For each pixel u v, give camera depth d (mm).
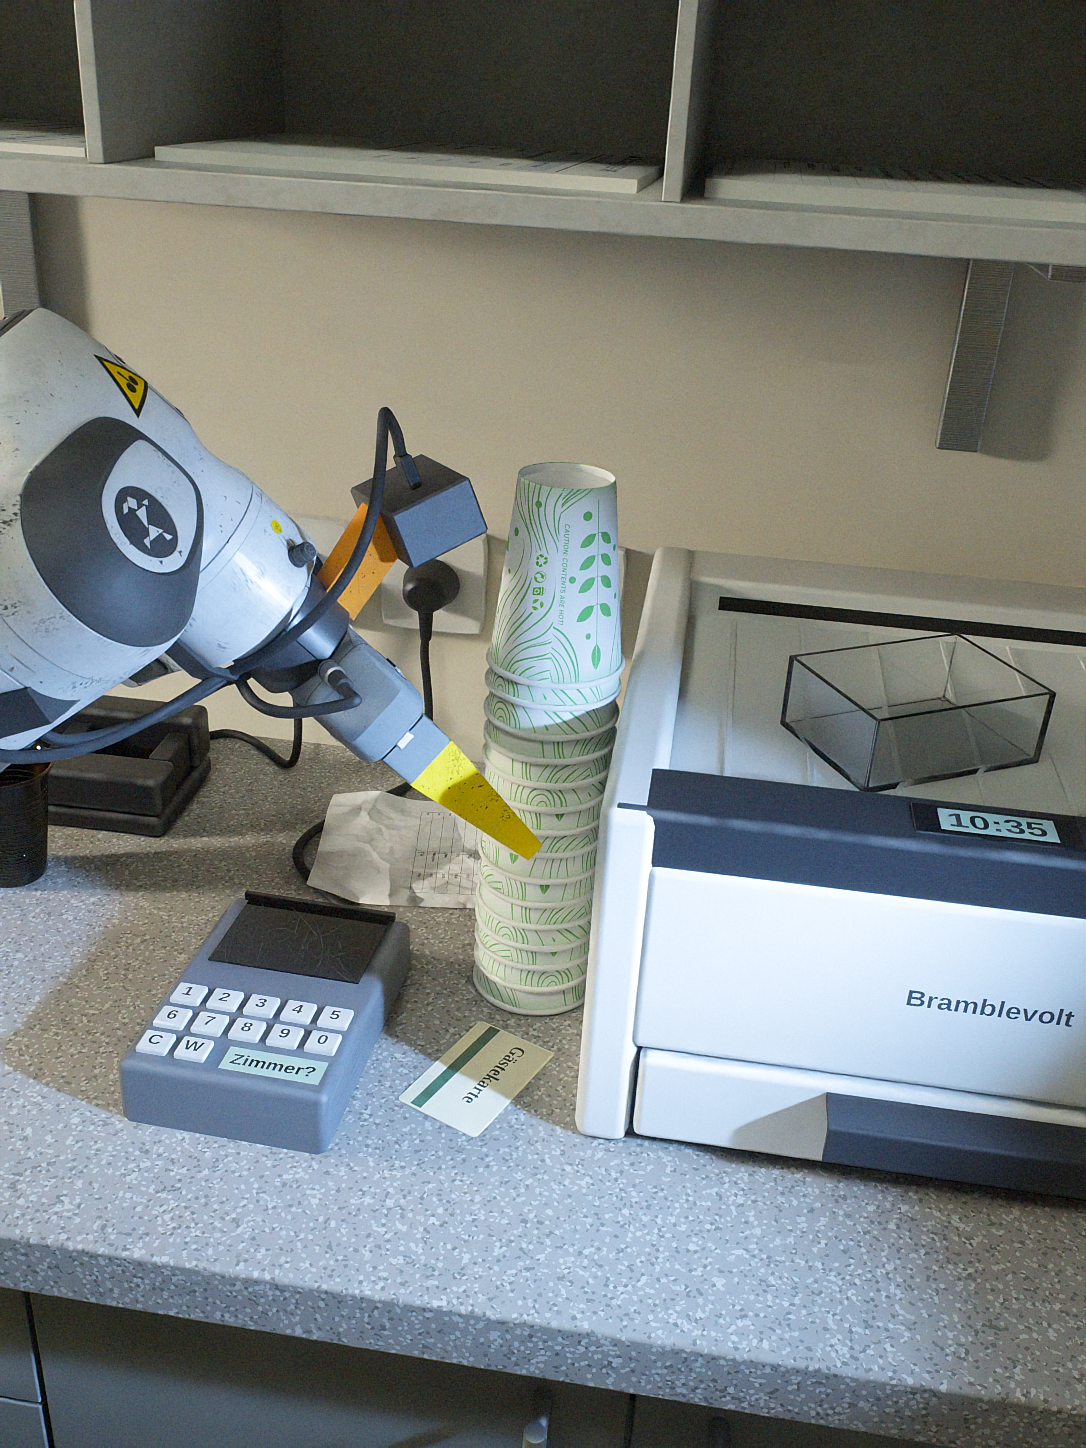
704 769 746
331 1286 647
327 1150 727
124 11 685
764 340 960
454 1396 726
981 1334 641
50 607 521
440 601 1034
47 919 904
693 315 960
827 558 1022
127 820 997
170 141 756
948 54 858
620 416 999
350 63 914
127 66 695
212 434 1053
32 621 525
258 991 783
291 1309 656
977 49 855
